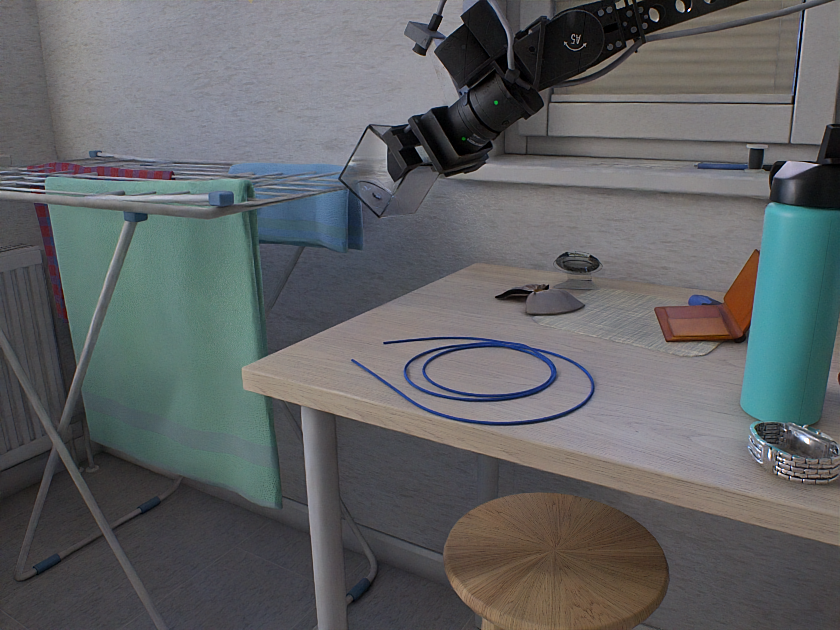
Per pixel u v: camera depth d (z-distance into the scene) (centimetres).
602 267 117.0
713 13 112.1
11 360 120.1
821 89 106.1
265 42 141.4
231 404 107.2
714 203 104.9
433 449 146.6
